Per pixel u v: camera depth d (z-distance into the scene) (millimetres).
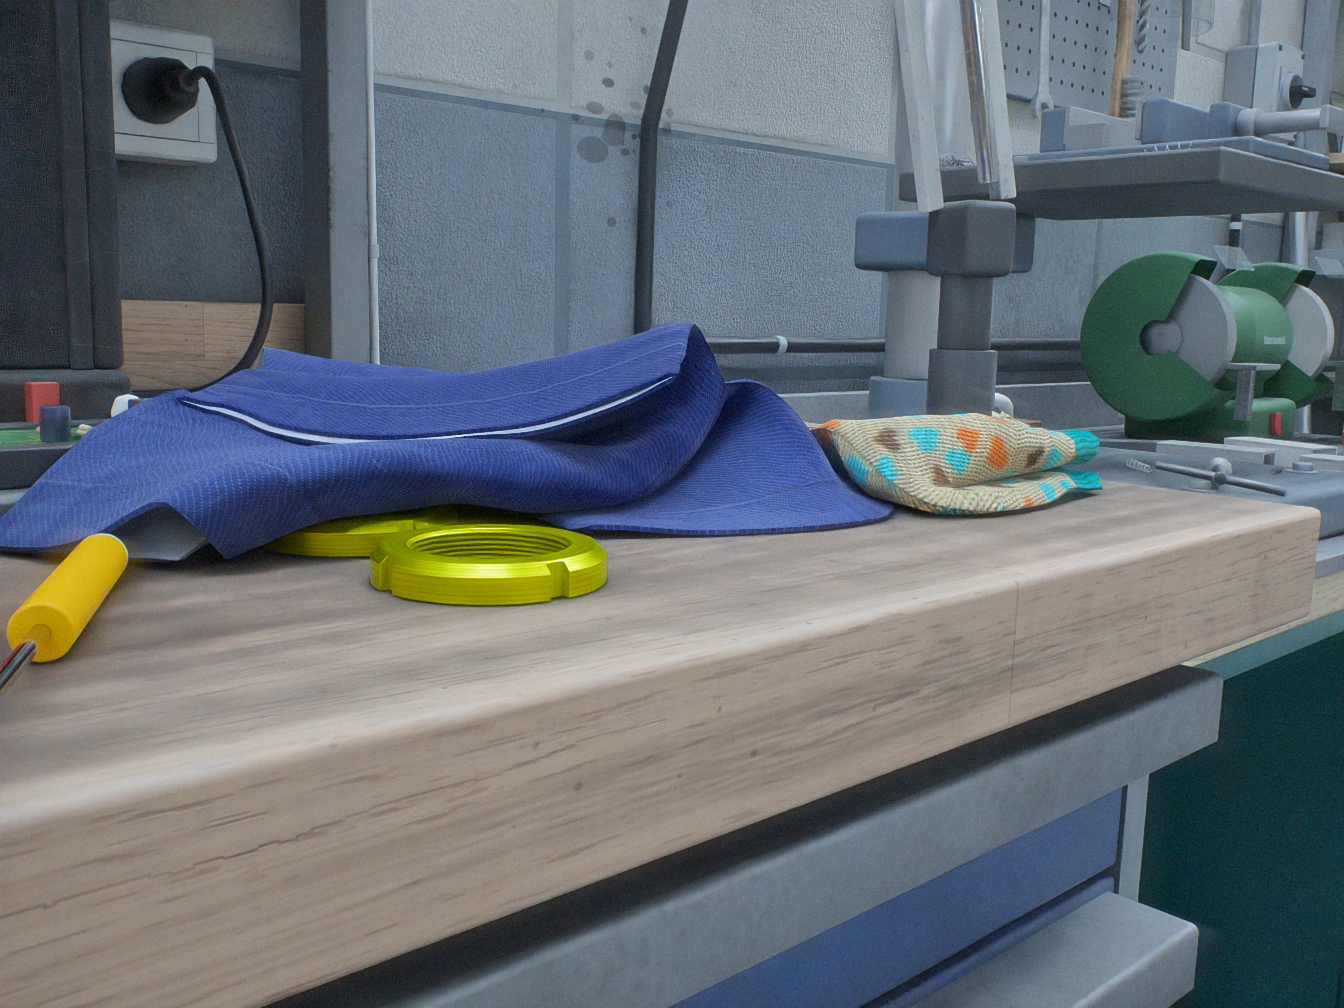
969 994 382
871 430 405
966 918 390
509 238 1031
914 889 368
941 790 310
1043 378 1615
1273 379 1564
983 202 496
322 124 850
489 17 991
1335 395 1531
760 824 284
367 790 190
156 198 836
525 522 369
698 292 1183
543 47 1029
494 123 1006
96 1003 166
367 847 191
